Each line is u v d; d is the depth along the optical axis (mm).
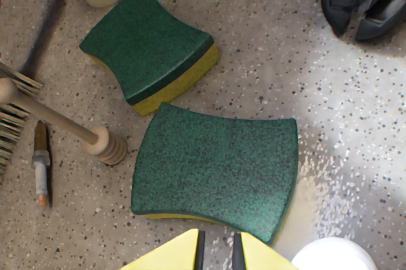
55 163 240
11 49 266
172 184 179
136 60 188
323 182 179
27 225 248
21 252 250
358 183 173
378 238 169
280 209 161
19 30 263
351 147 173
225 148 170
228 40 196
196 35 175
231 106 196
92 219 227
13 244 253
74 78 237
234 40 195
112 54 194
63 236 236
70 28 242
